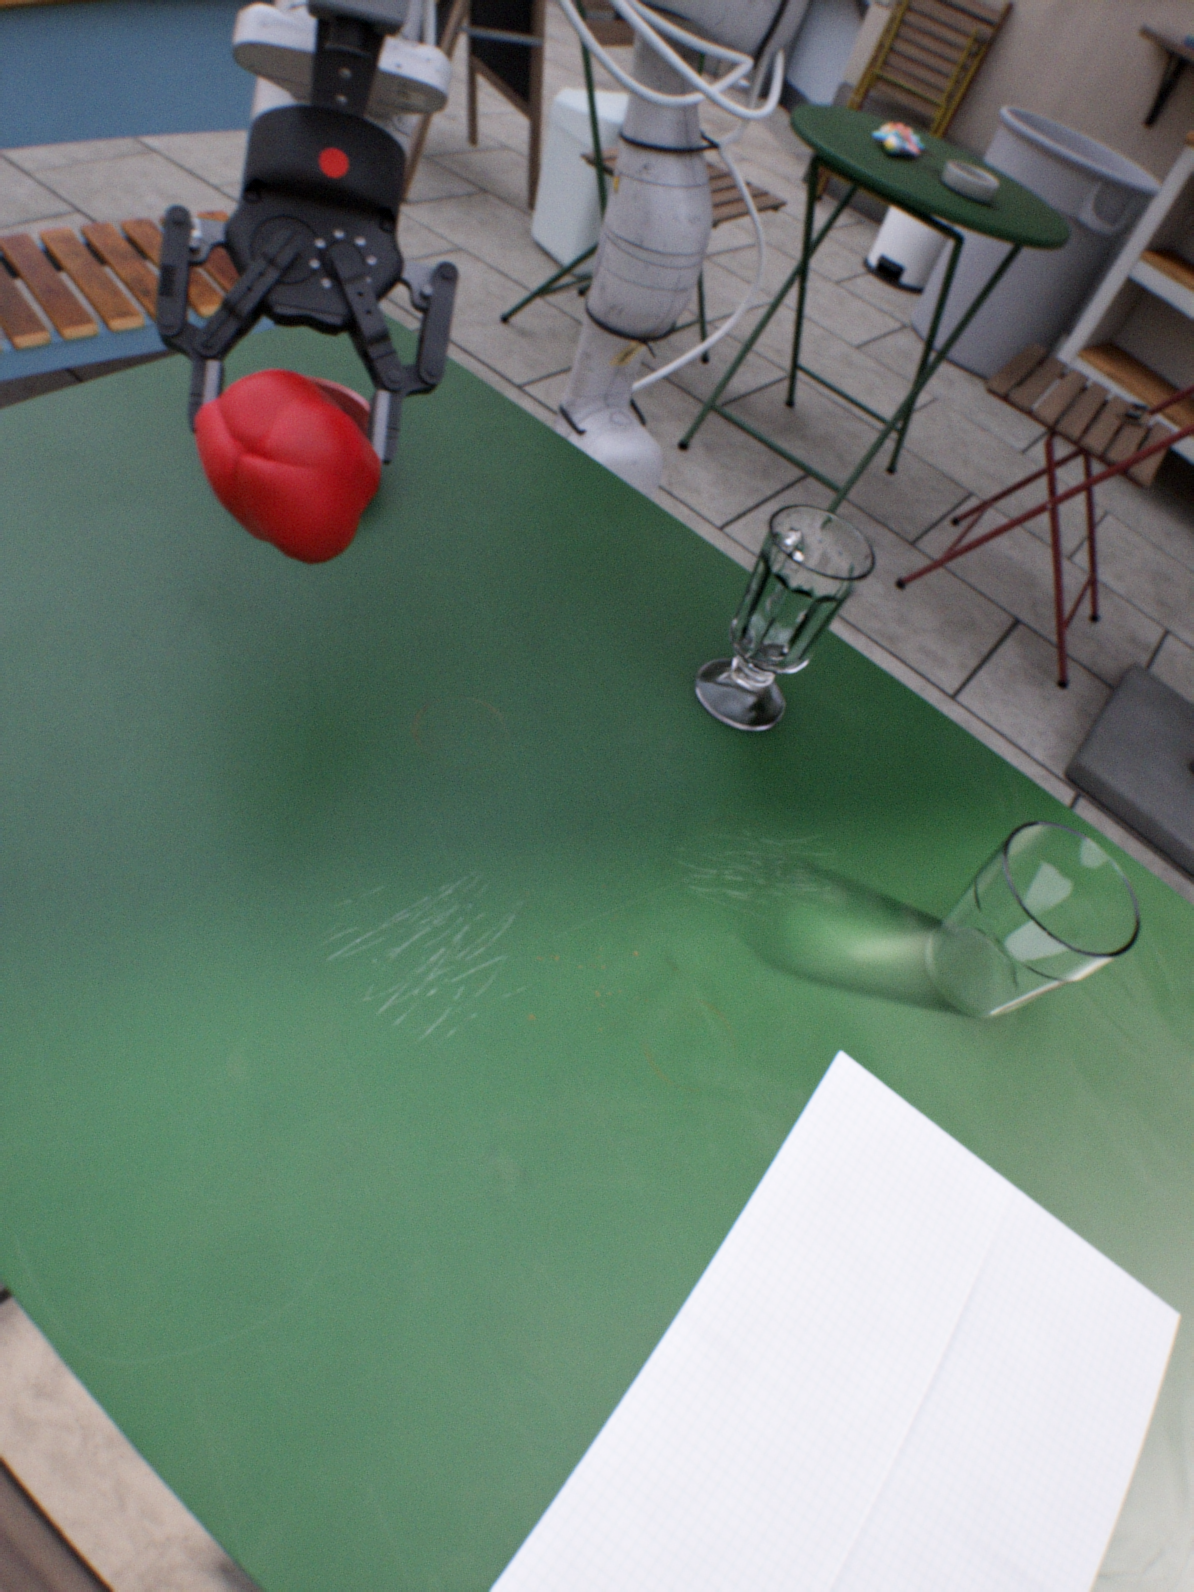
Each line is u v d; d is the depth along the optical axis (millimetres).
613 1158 392
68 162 2330
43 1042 359
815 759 573
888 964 492
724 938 475
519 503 655
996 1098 458
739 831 522
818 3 4285
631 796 517
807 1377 356
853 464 2301
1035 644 2024
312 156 378
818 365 2616
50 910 392
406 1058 395
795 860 519
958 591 2070
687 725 562
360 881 441
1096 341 2674
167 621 507
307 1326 324
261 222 398
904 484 2309
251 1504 285
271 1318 323
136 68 1262
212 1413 299
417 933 432
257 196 396
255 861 433
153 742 458
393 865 451
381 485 628
